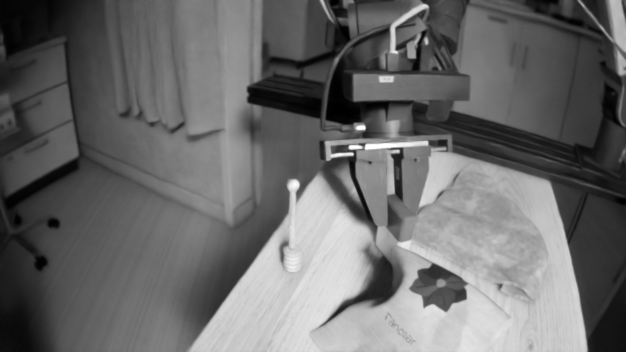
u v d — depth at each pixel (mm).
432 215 540
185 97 1472
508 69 2417
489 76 2505
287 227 527
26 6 1943
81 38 2007
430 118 545
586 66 2116
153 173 2108
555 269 462
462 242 500
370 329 348
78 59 2099
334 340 365
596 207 2223
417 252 494
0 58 1155
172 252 1742
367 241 510
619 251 1820
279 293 426
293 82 922
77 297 1424
